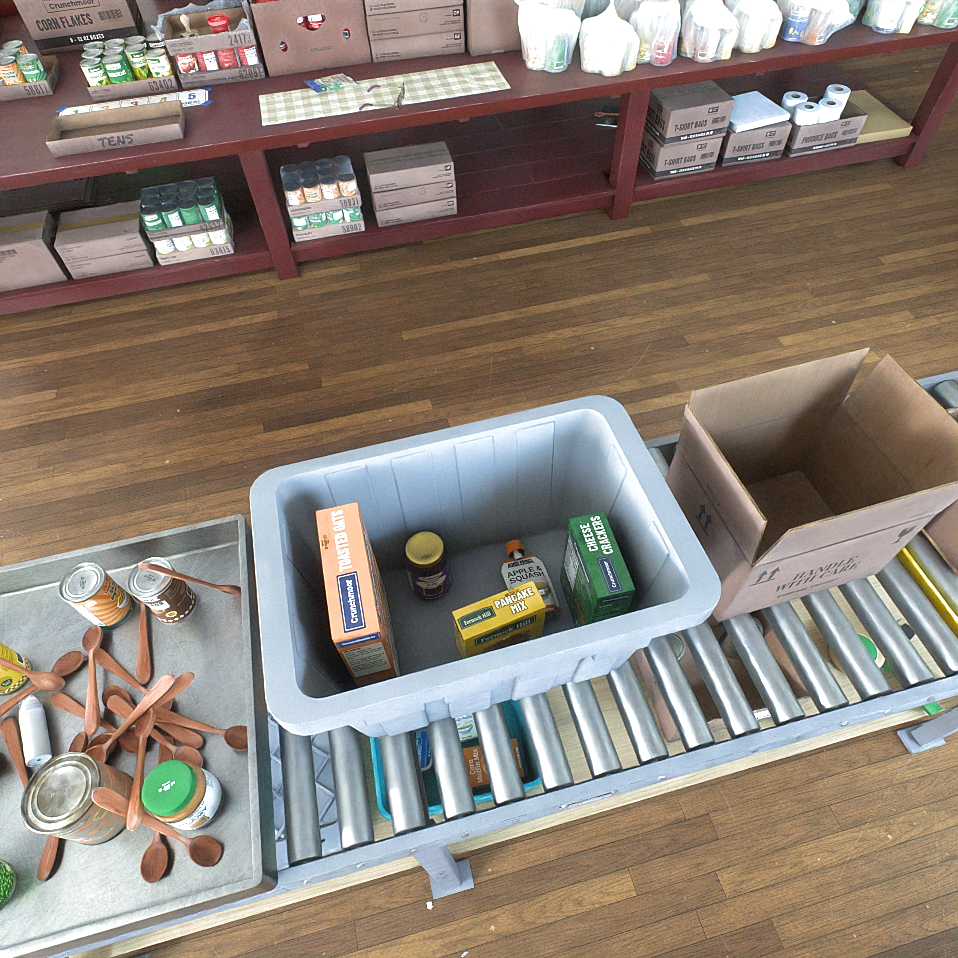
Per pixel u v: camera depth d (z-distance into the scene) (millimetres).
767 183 3322
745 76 3696
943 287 2793
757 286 2839
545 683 959
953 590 1109
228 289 2953
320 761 1505
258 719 988
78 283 2754
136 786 887
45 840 942
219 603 1158
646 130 3047
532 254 3032
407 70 2475
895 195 3219
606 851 1587
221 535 1207
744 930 1485
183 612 1126
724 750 973
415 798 949
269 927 1518
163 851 922
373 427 2429
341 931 1509
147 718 998
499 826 955
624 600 924
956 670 1035
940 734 1612
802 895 1520
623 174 2987
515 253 3041
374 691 742
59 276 2744
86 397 2574
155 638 1122
